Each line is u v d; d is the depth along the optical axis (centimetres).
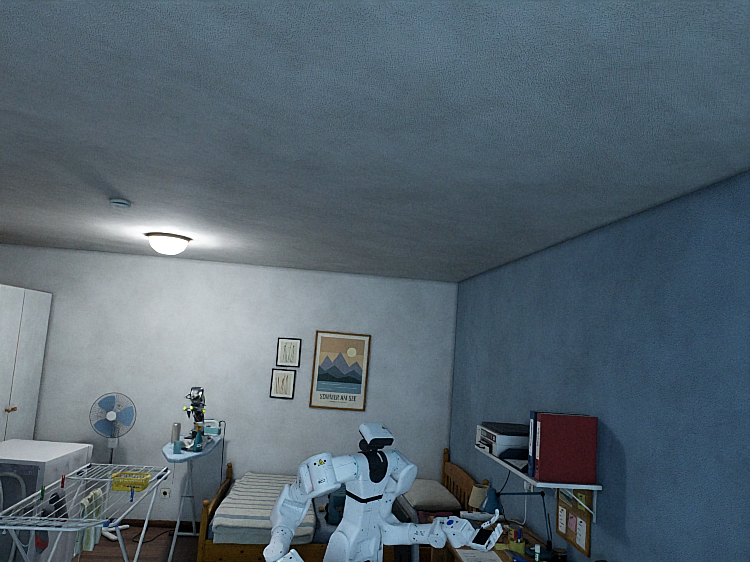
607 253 279.1
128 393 514.8
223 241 417.6
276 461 523.7
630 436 246.7
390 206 276.7
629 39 119.4
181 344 524.2
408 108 161.9
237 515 393.2
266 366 530.9
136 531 491.4
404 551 307.4
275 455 524.1
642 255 249.1
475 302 495.9
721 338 197.3
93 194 297.6
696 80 134.3
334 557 220.0
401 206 275.1
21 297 458.8
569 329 312.9
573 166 200.3
